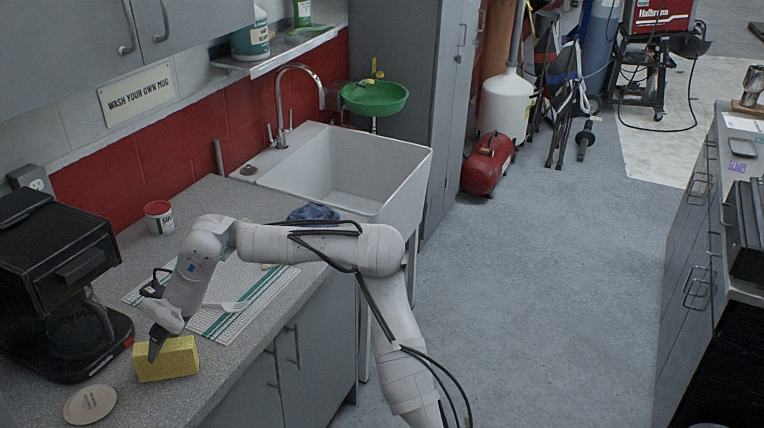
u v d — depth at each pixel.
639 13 4.297
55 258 1.048
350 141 2.409
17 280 1.010
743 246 1.507
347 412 2.221
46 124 1.351
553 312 2.727
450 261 3.039
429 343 2.538
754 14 7.817
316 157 2.367
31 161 1.340
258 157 2.157
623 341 2.578
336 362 1.916
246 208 1.768
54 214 1.151
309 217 1.648
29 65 0.968
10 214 1.125
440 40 2.444
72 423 1.102
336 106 2.521
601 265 3.043
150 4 1.167
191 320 1.350
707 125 4.627
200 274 1.011
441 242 3.181
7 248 1.054
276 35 2.058
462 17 2.645
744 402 1.671
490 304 2.763
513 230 3.298
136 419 1.121
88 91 1.432
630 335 2.611
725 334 1.587
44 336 1.250
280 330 1.385
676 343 2.072
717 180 2.178
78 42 1.041
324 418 1.950
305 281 1.483
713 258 1.877
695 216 2.418
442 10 2.368
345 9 2.521
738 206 1.676
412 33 2.464
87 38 1.055
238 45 1.782
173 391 1.180
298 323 1.561
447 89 2.723
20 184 1.280
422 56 2.498
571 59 3.526
